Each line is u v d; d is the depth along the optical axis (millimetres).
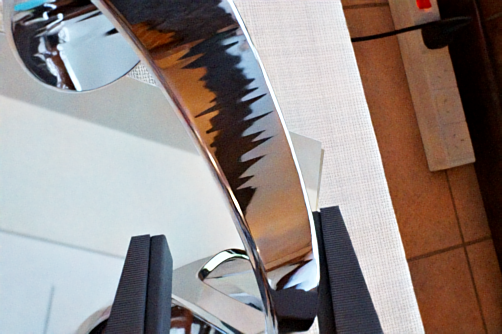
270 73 275
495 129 1379
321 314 109
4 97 210
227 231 235
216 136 86
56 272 209
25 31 119
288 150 88
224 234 234
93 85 129
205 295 128
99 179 219
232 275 162
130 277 119
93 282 213
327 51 287
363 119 289
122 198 221
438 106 1348
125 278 119
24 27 119
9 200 206
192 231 230
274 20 279
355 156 285
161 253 122
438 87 1356
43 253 208
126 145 224
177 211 228
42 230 209
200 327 172
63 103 217
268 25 277
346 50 290
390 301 282
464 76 1410
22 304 204
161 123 230
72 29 123
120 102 225
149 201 225
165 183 228
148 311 114
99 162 220
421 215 1347
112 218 219
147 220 224
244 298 168
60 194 213
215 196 235
